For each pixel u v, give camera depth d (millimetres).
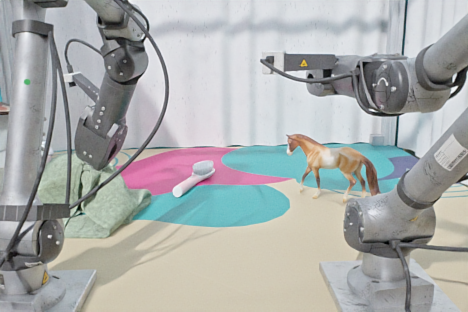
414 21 1447
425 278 677
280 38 1540
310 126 1614
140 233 893
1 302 585
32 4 627
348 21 1531
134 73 851
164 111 641
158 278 721
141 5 1501
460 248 556
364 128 1639
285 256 787
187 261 776
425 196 526
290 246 825
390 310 599
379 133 1651
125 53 832
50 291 628
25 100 604
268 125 1606
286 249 814
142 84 1563
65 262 780
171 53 1539
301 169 1316
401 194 551
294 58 701
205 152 1539
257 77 1576
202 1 1505
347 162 1006
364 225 596
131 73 845
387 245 609
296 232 885
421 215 600
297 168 1327
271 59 690
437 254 785
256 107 1603
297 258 779
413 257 776
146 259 785
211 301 655
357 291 635
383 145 1595
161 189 1159
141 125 1596
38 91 614
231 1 1517
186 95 1574
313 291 676
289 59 699
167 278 721
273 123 1602
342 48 1564
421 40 1433
